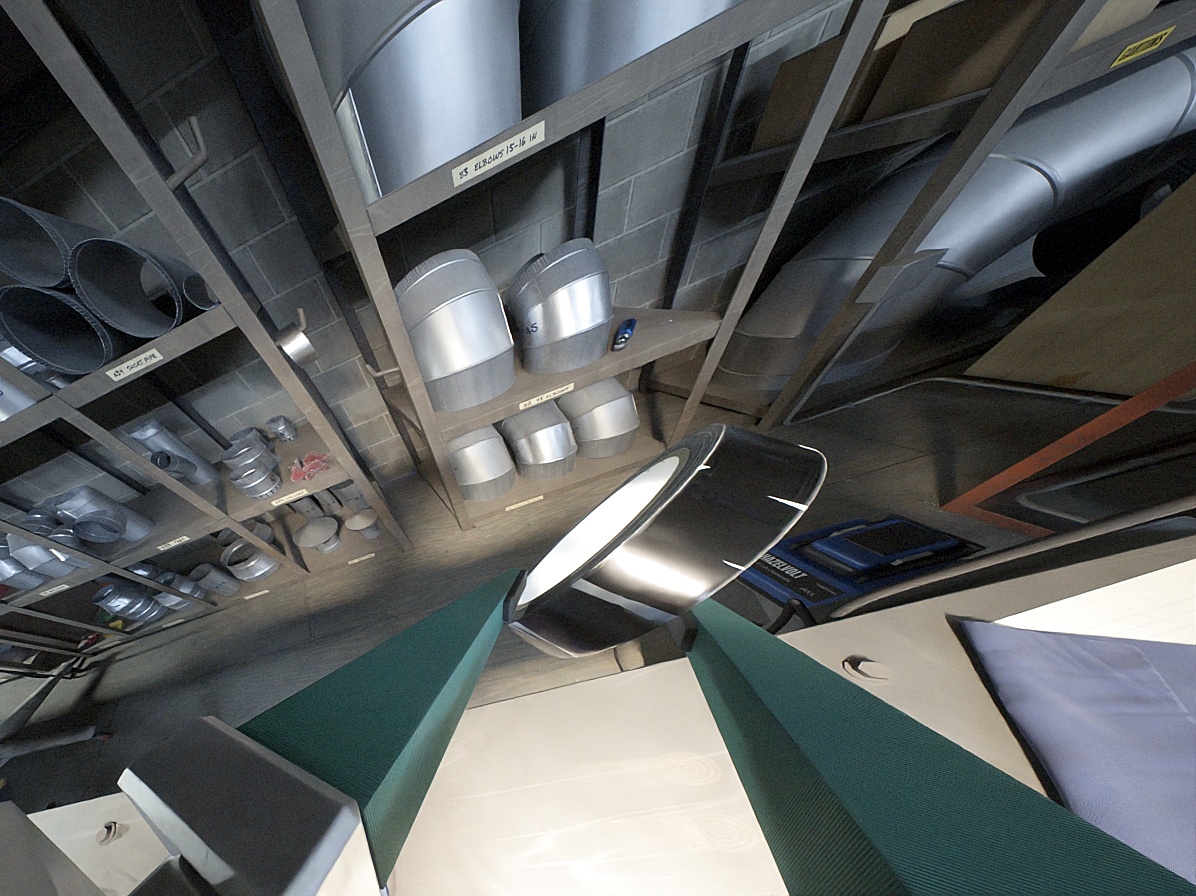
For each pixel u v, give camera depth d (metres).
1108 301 0.954
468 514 1.561
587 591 0.078
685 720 0.281
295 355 0.801
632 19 0.558
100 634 2.010
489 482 1.471
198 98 0.877
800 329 1.227
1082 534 0.166
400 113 0.574
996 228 0.945
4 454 1.571
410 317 0.989
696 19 0.557
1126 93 0.799
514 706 0.334
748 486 0.067
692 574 0.068
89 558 1.296
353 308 1.294
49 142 0.892
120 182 0.969
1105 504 0.852
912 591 0.379
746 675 0.051
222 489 1.458
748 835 0.229
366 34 0.516
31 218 0.741
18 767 1.613
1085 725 0.207
